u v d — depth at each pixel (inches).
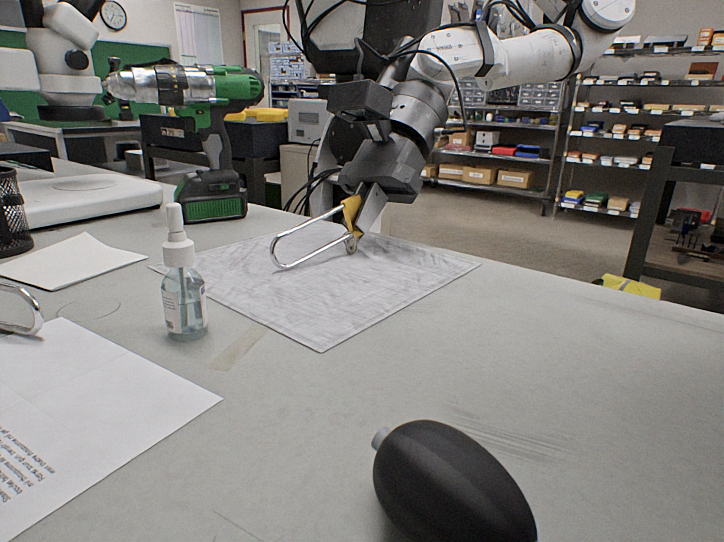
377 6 30.97
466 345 15.21
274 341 15.12
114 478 9.65
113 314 16.58
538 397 12.66
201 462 10.13
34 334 15.06
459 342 15.38
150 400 12.05
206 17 257.28
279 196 124.25
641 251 86.49
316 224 28.32
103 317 16.34
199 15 253.62
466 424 11.54
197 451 10.43
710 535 8.78
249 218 29.43
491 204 190.89
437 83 24.14
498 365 14.12
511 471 10.12
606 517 9.07
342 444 10.78
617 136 149.87
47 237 24.72
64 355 13.94
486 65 23.77
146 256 22.18
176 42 247.48
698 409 12.35
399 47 24.89
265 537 8.47
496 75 25.03
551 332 16.20
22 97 180.67
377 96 20.84
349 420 11.58
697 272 82.48
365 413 11.85
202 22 256.12
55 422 11.17
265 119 110.55
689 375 13.88
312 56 35.01
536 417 11.86
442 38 23.76
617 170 178.13
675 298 104.77
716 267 84.99
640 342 15.70
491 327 16.44
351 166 23.74
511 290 19.63
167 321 14.76
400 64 25.01
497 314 17.43
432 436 8.14
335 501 9.26
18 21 178.84
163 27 240.14
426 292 19.07
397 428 8.72
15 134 186.30
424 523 7.42
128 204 29.09
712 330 16.68
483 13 24.16
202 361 13.89
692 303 102.42
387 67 25.01
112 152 234.81
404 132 23.20
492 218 168.97
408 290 19.22
